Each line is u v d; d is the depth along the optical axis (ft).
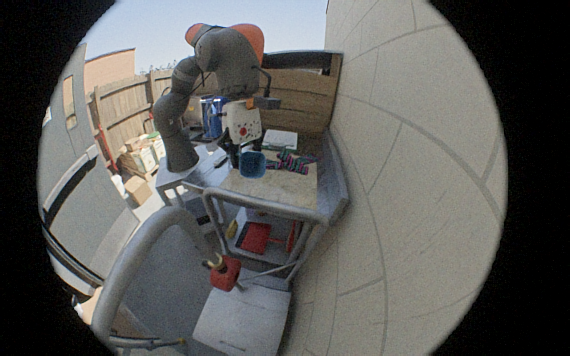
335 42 2.731
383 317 0.322
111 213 2.423
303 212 1.174
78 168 1.095
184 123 11.536
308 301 1.511
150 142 5.616
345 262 1.026
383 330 0.257
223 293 1.917
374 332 0.296
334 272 1.161
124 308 1.212
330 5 2.882
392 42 0.468
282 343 1.550
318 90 2.606
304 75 2.478
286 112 3.099
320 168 2.097
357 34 1.098
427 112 0.364
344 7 1.270
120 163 5.903
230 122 0.963
